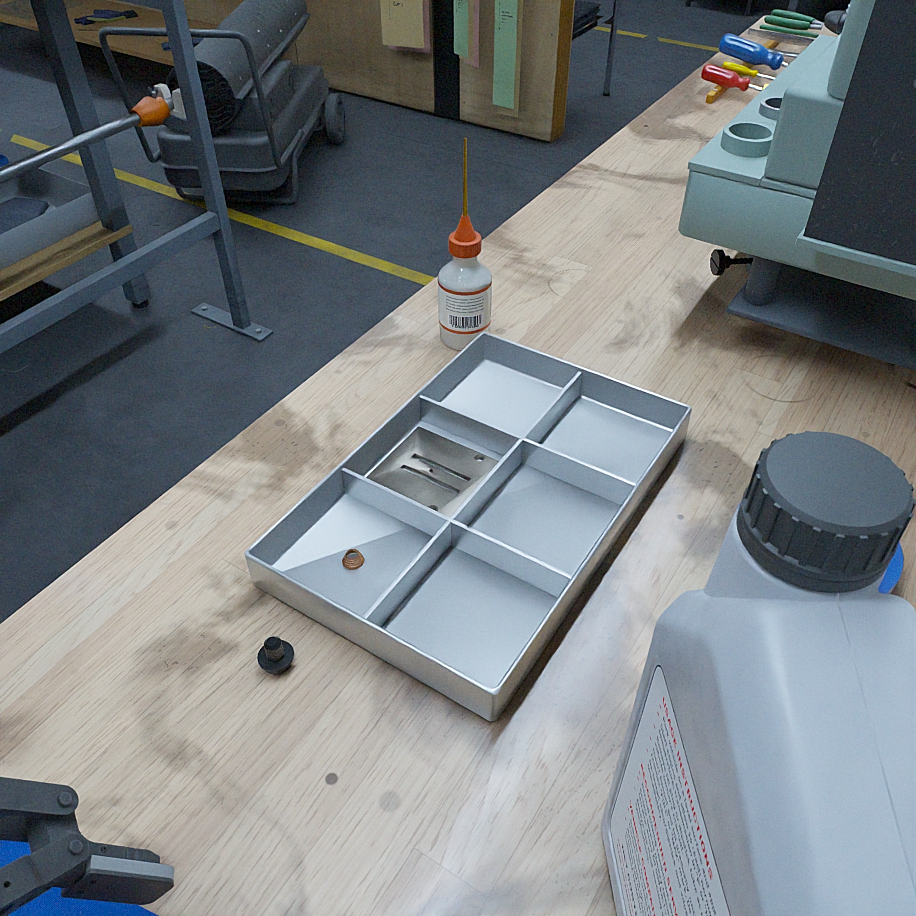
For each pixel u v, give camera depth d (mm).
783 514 213
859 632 217
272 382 2066
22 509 1752
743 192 614
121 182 2890
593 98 3450
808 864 196
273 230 2633
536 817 416
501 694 440
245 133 2532
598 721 454
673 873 284
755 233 628
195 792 426
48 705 462
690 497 578
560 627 499
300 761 438
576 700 463
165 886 334
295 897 389
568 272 797
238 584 524
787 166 586
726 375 679
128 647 490
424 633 492
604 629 498
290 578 489
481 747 443
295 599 499
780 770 206
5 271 1996
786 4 4429
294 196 2734
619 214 883
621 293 769
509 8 2804
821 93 551
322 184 2873
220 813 418
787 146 579
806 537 211
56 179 2214
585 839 408
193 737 448
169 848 406
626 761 347
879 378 675
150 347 2176
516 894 390
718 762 231
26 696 467
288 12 2883
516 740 446
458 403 647
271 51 2701
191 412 1982
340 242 2577
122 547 546
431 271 2449
